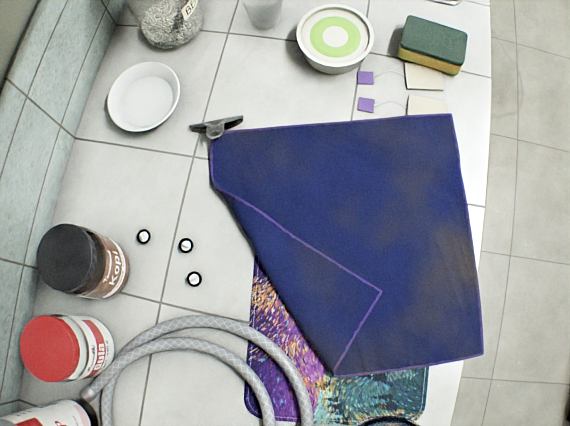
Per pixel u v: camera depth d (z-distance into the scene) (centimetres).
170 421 56.8
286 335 59.3
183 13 62.6
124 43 70.7
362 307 59.6
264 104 67.1
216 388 57.9
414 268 60.7
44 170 59.9
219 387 57.9
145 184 64.8
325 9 67.3
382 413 56.3
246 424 56.6
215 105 67.3
